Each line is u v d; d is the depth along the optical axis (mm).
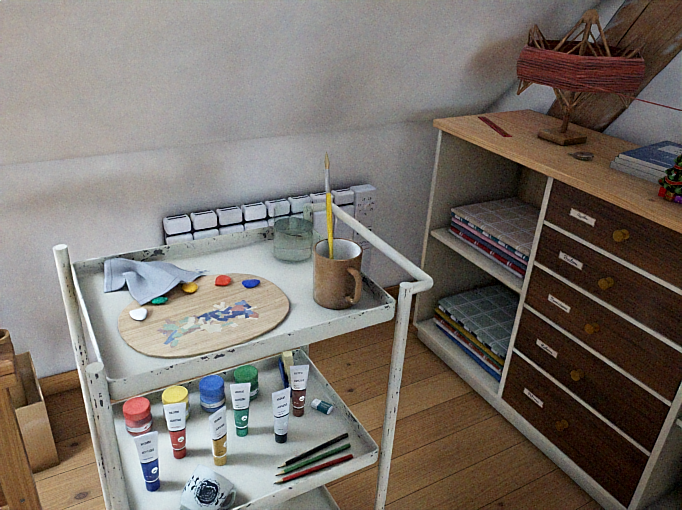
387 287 2440
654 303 1308
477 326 1983
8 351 728
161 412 1183
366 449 1123
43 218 1631
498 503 1589
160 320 897
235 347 809
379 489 1131
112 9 1137
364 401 1919
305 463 1078
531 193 2088
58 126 1440
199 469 966
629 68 1472
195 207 1847
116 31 1197
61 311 1777
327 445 1122
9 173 1539
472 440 1790
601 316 1441
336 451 1108
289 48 1450
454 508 1567
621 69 1469
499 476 1671
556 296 1556
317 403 1212
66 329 1810
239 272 1049
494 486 1639
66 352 1844
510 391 1791
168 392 1151
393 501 1577
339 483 1621
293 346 862
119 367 802
